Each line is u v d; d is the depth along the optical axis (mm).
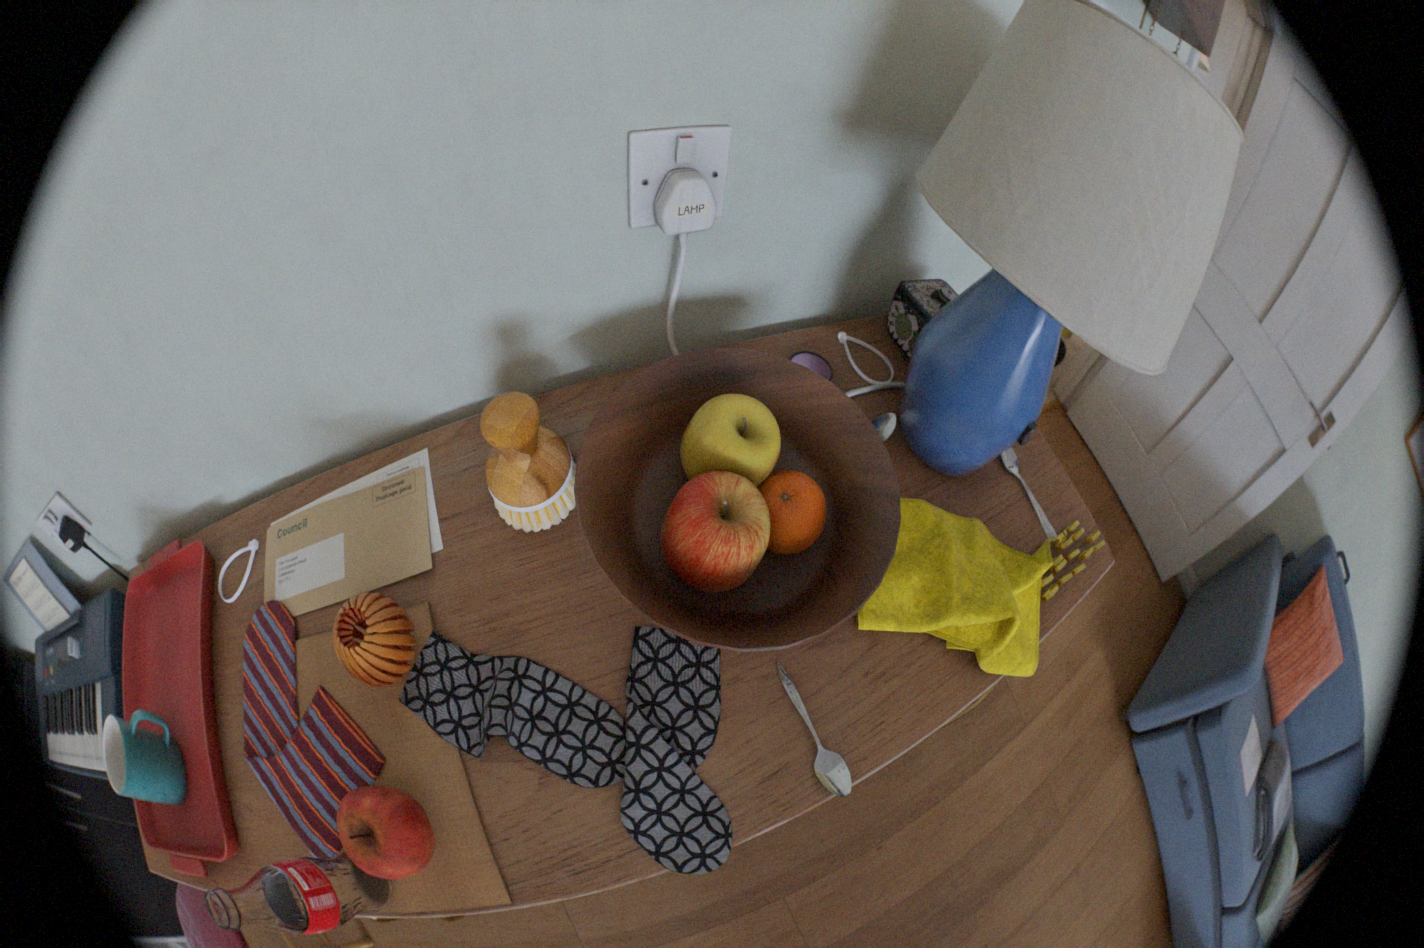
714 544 289
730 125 311
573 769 278
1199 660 695
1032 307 281
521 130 253
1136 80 95
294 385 306
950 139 230
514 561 357
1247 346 678
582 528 295
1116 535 1323
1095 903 615
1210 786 493
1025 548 399
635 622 342
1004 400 326
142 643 213
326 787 224
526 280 360
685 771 283
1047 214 180
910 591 361
